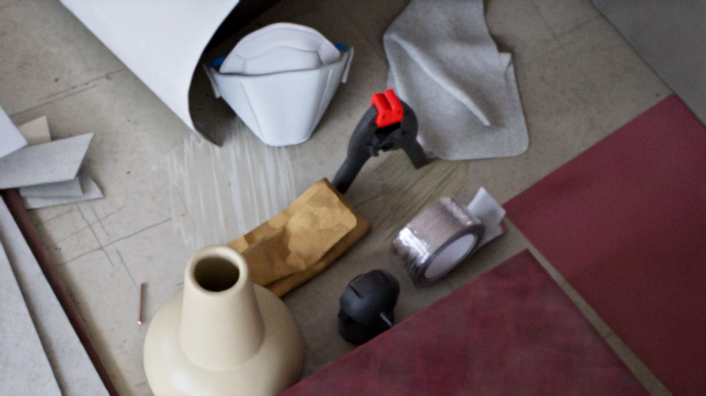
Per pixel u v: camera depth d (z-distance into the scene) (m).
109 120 1.604
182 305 1.376
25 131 1.585
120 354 1.479
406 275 1.461
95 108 1.611
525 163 1.568
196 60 1.426
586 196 1.548
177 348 1.354
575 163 1.566
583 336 1.336
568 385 1.315
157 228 1.542
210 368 1.341
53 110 1.611
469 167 1.567
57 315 1.486
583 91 1.607
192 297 1.247
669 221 1.532
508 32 1.644
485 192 1.488
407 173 1.566
